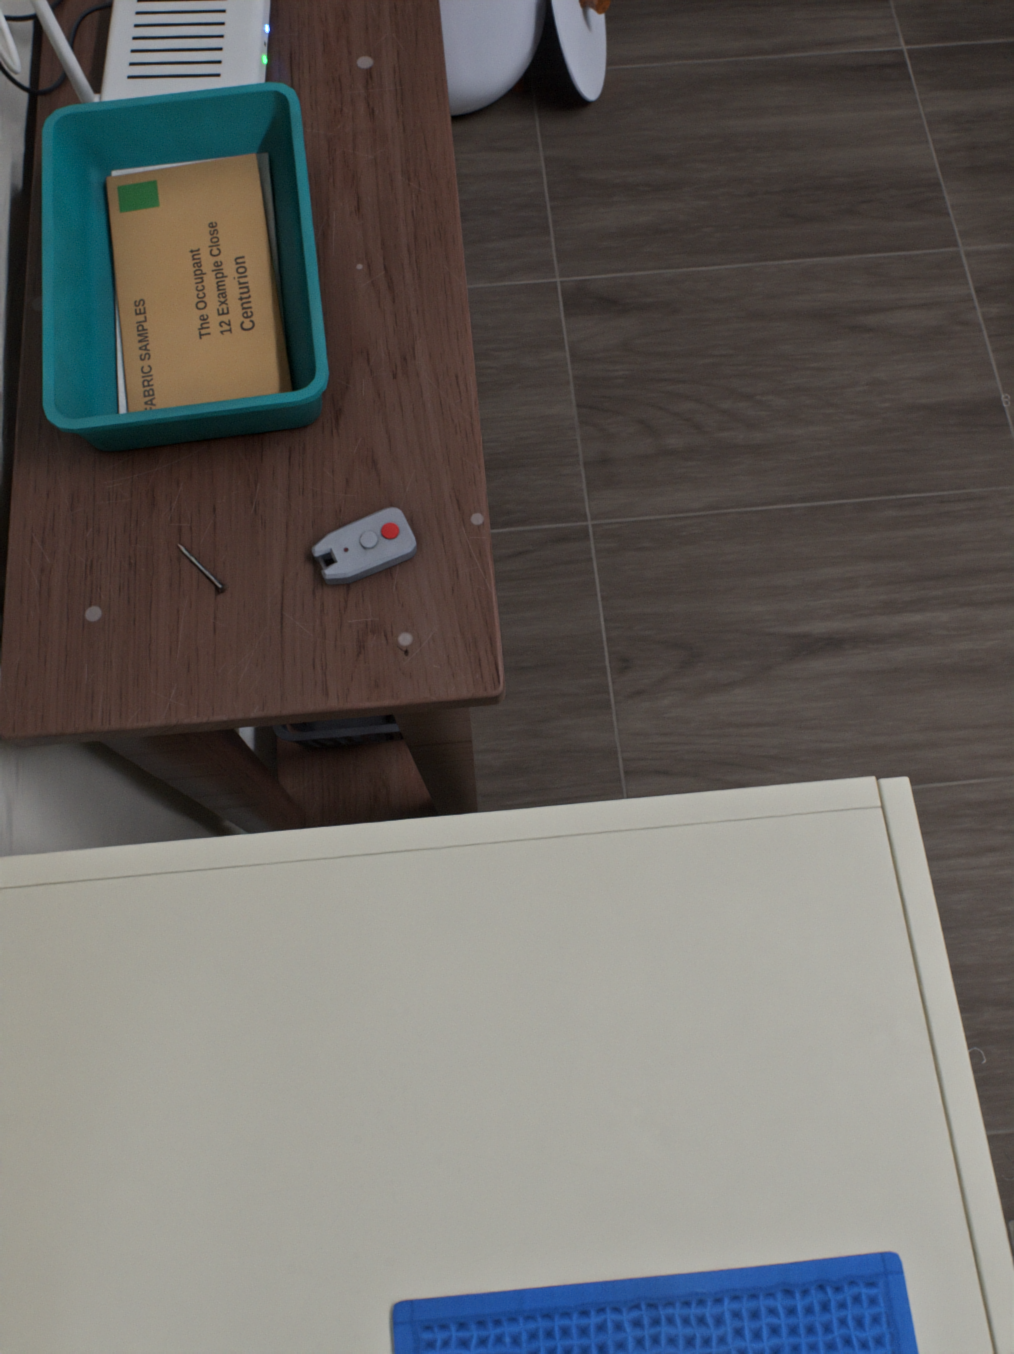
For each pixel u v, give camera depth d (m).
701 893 0.518
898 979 0.505
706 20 1.845
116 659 0.621
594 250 1.689
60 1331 0.458
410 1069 0.492
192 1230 0.471
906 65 1.812
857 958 0.508
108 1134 0.484
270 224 0.713
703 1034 0.497
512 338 1.636
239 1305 0.462
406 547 0.629
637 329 1.641
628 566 1.513
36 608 0.631
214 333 0.681
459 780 0.935
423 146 0.742
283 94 0.694
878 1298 0.460
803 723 1.438
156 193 0.717
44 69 0.766
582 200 1.721
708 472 1.561
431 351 0.688
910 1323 0.456
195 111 0.701
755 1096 0.488
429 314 0.697
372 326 0.695
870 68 1.810
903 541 1.525
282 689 0.615
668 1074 0.492
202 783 0.853
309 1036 0.497
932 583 1.503
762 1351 0.453
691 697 1.450
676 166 1.743
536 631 1.481
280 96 0.697
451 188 0.731
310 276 0.647
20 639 0.625
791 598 1.497
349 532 0.633
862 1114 0.486
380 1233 0.471
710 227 1.703
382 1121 0.485
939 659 1.467
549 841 0.526
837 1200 0.474
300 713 0.612
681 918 0.514
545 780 1.413
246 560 0.641
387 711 0.623
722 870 0.522
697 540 1.526
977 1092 1.288
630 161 1.746
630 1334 0.455
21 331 0.739
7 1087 0.490
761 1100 0.488
